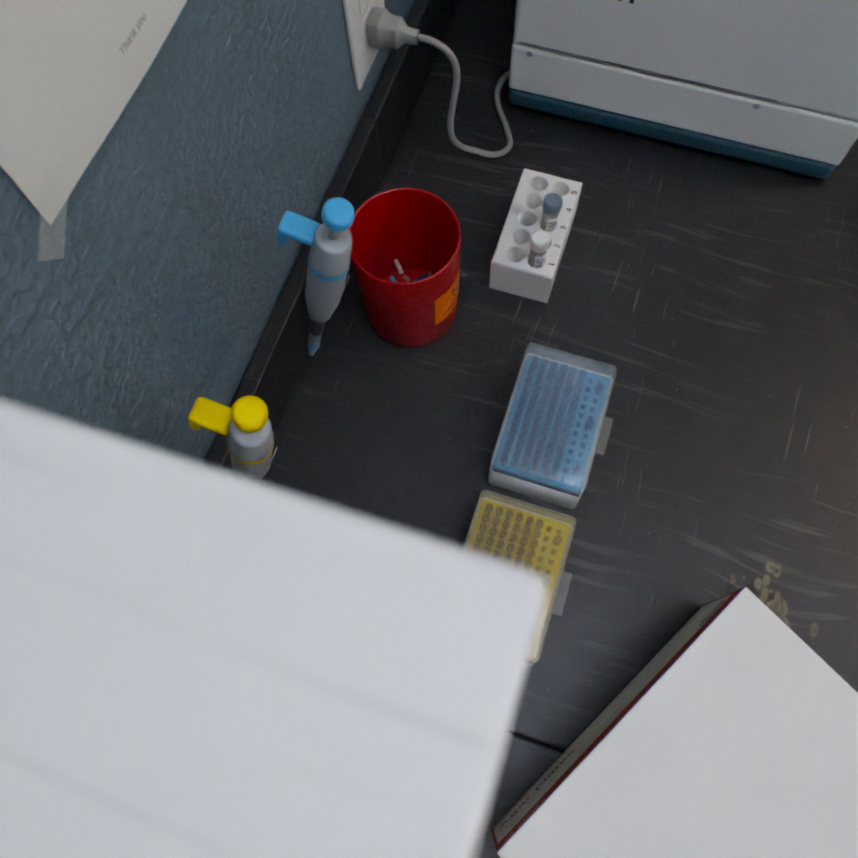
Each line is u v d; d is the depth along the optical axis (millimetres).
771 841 517
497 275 772
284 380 729
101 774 92
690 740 540
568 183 784
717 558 694
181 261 520
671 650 614
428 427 746
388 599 98
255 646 97
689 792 528
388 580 99
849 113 741
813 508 708
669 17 710
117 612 99
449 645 96
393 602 98
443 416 750
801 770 531
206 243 546
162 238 489
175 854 89
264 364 675
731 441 733
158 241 485
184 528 102
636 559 696
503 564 100
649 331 777
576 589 687
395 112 823
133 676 96
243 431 403
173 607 99
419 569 100
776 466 723
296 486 728
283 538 102
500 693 94
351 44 689
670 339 773
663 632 672
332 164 738
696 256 807
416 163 859
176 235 504
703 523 706
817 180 837
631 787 530
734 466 724
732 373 758
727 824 521
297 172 664
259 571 100
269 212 632
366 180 794
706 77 756
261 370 673
